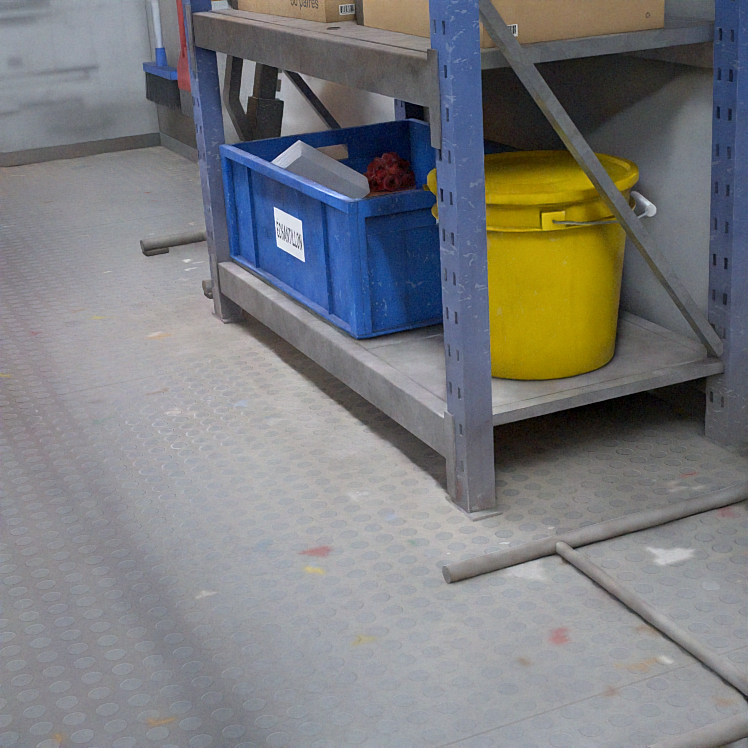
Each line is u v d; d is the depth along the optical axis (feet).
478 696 4.574
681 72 6.321
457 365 5.656
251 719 4.529
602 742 4.293
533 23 5.578
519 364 6.204
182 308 9.016
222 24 7.552
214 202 8.427
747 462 6.197
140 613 5.240
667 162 6.553
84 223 11.528
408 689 4.639
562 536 5.477
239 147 8.313
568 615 5.032
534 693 4.571
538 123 7.568
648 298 6.922
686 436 6.517
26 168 14.045
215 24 7.662
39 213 12.001
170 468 6.535
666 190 6.605
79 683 4.801
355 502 6.054
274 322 7.735
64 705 4.676
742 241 6.027
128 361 8.065
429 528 5.769
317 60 6.399
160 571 5.553
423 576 5.378
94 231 11.232
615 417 6.794
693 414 6.753
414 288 6.955
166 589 5.407
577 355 6.201
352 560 5.541
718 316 6.201
